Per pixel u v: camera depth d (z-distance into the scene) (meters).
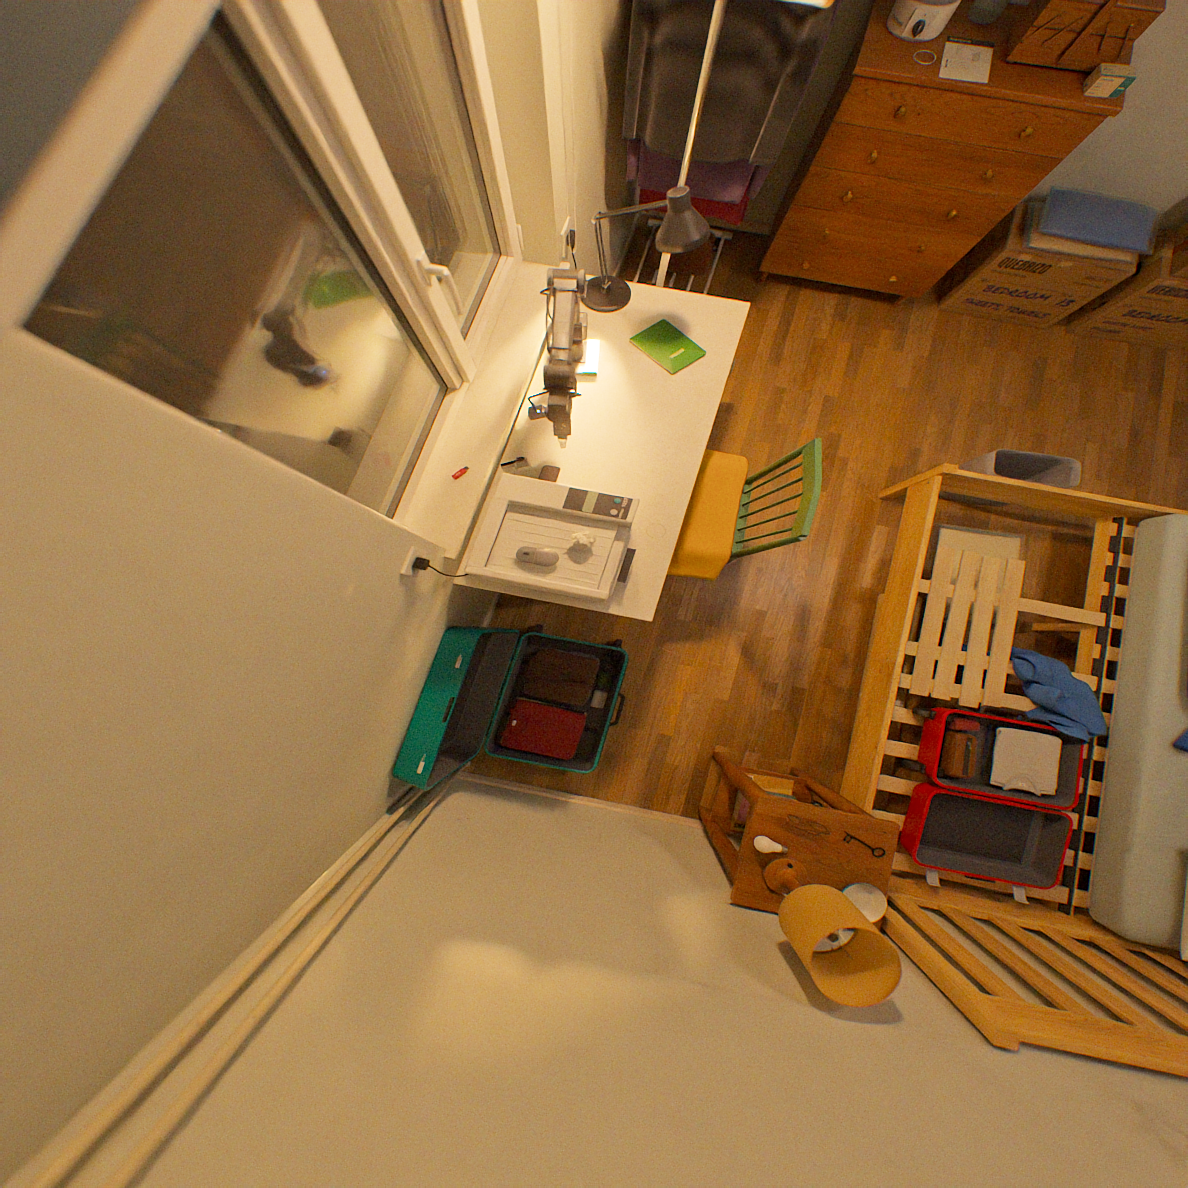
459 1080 0.714
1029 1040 0.994
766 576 2.081
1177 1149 0.834
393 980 0.869
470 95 0.885
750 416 2.216
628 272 2.350
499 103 0.960
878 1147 0.736
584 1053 0.798
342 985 0.838
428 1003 0.835
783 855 1.351
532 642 1.951
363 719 1.062
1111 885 1.521
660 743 1.953
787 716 1.976
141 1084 0.586
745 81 1.122
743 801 1.717
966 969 1.200
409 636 1.175
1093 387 2.254
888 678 1.678
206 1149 0.575
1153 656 1.615
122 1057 0.634
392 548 0.923
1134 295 2.028
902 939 1.272
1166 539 1.691
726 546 1.599
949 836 1.619
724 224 2.379
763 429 2.205
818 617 2.050
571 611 2.048
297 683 0.751
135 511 0.412
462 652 1.420
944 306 2.292
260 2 0.482
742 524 1.654
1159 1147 0.831
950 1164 0.731
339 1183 0.567
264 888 0.867
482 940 1.014
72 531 0.369
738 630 2.038
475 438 1.285
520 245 1.285
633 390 1.433
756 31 1.029
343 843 1.199
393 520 1.141
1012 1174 0.734
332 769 0.987
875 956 1.058
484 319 1.239
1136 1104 0.916
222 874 0.722
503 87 0.929
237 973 0.763
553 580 1.159
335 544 0.728
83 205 0.294
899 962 0.991
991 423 2.218
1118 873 1.513
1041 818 1.619
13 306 0.278
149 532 0.431
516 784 1.901
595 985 0.951
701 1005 0.952
